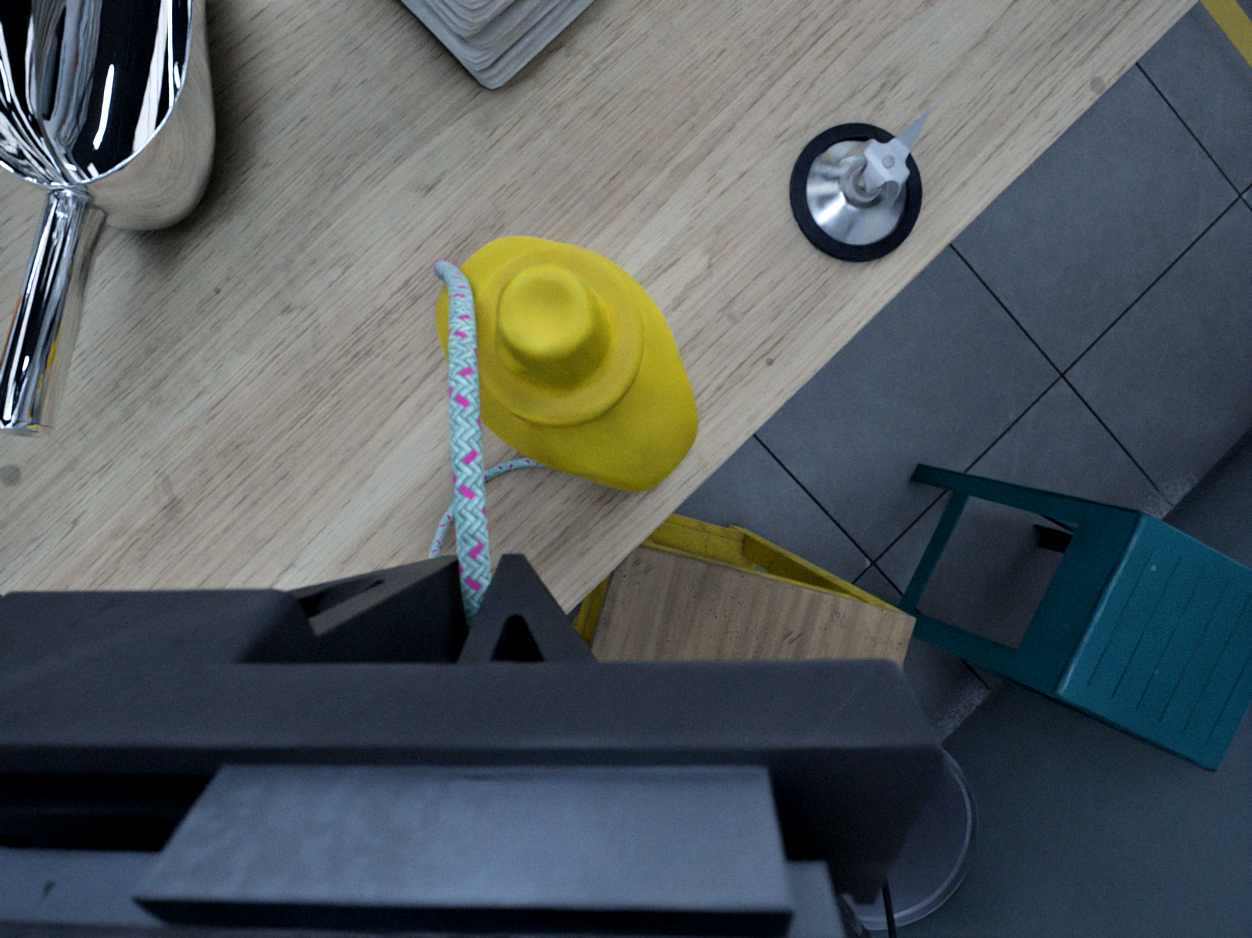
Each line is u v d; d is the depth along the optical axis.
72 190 0.213
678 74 0.280
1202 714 0.662
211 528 0.272
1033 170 1.085
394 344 0.275
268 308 0.270
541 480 0.283
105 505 0.268
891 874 0.881
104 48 0.251
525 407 0.112
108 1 0.250
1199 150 1.109
